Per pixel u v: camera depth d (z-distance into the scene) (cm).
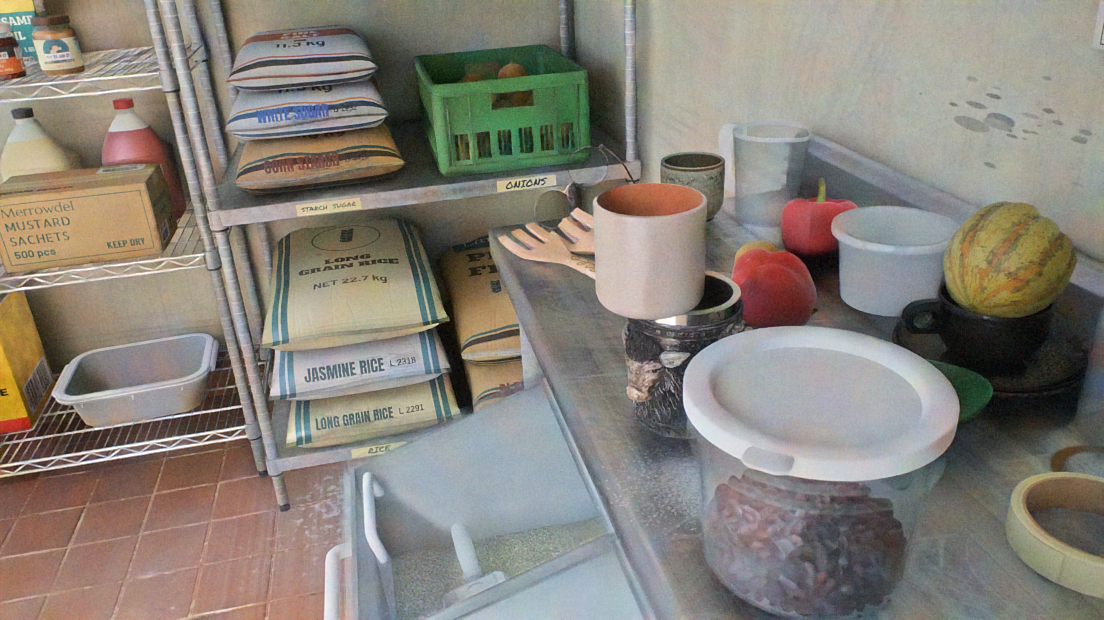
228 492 212.7
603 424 68.6
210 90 217.9
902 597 50.0
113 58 201.9
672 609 50.8
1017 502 53.4
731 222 109.1
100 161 223.3
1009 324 66.6
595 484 66.7
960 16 85.4
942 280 89.0
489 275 214.1
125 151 203.5
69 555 194.4
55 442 238.4
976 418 66.3
